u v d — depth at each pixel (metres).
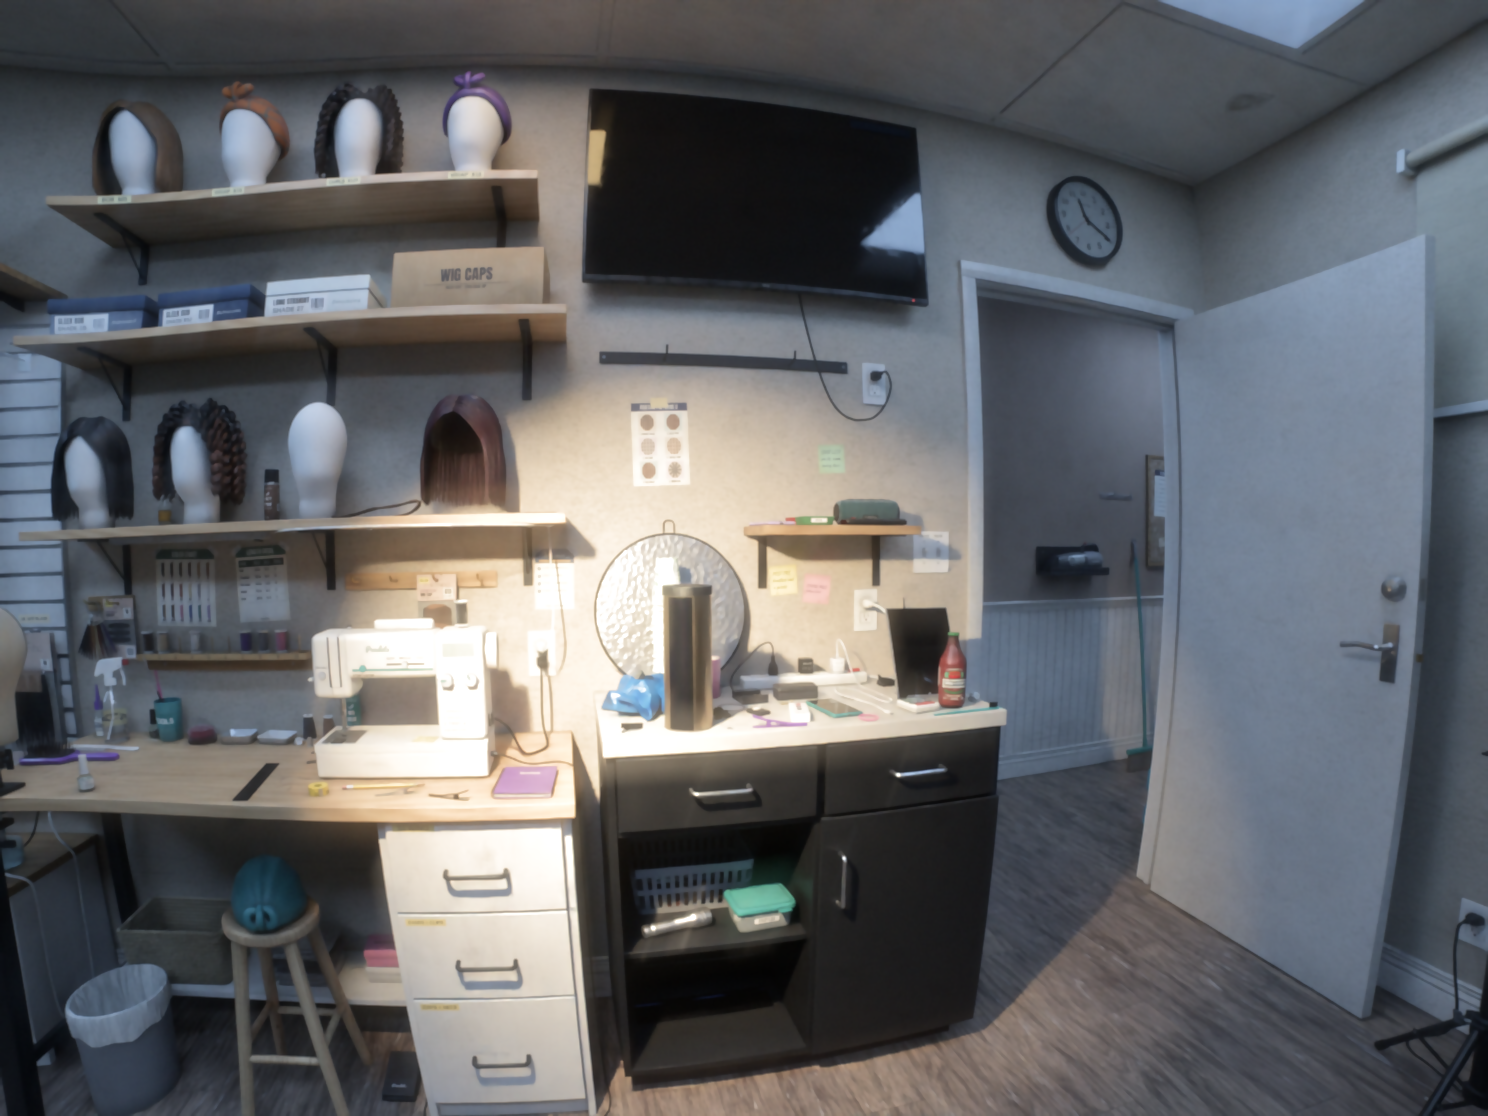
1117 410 3.796
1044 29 1.498
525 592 1.834
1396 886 1.570
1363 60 1.464
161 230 1.473
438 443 1.652
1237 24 1.386
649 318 1.850
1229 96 1.649
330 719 1.687
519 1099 1.381
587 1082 1.429
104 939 1.580
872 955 1.568
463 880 1.296
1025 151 2.046
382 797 1.322
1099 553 3.712
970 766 1.581
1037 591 3.748
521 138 1.740
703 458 1.904
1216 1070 1.388
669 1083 1.566
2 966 1.153
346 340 1.625
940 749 1.561
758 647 1.876
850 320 1.961
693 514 1.909
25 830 1.563
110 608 1.567
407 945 1.314
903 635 1.778
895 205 1.892
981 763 1.587
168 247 1.557
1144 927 2.110
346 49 1.524
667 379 1.871
